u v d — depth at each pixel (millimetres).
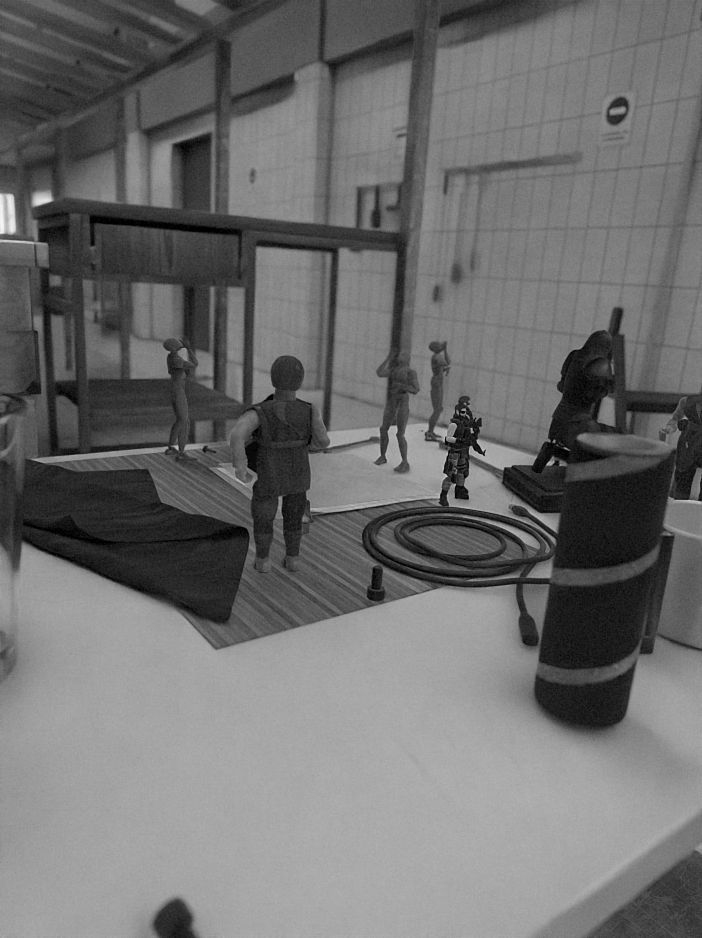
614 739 358
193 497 689
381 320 4624
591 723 358
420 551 579
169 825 284
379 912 251
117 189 4056
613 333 2487
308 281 5060
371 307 4696
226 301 3146
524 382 3692
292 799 303
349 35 4421
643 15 2955
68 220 1644
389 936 242
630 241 3114
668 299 2999
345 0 4416
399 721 361
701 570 440
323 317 5182
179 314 7625
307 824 290
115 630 433
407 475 821
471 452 954
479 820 297
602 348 716
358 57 4526
